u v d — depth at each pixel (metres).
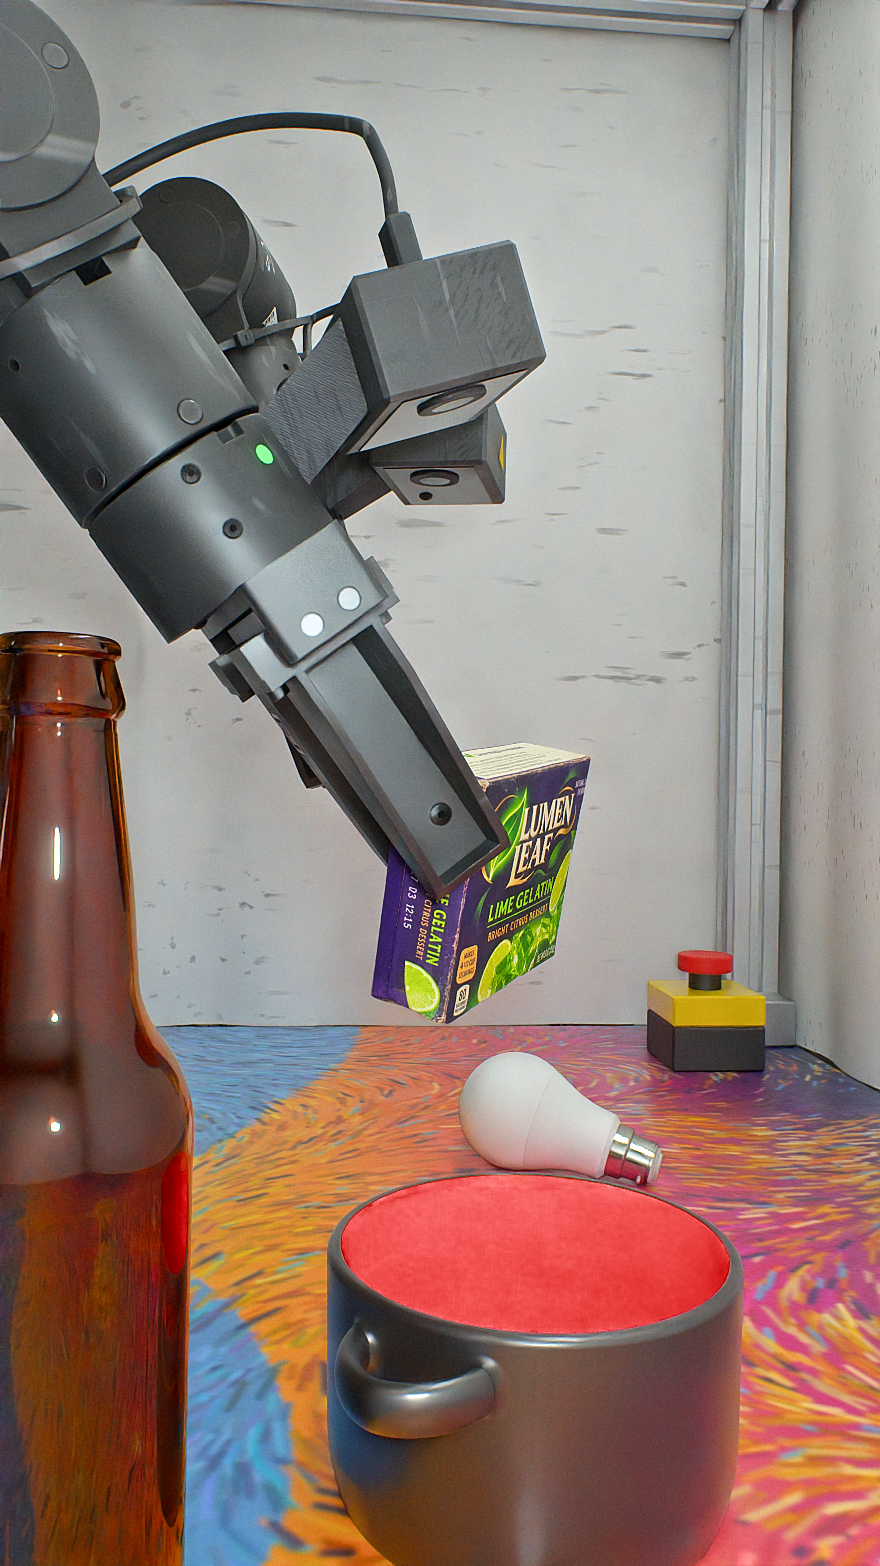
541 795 0.346
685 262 0.967
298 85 0.940
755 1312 0.436
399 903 0.323
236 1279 0.458
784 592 0.930
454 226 0.948
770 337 0.930
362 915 0.944
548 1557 0.273
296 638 0.243
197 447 0.280
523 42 0.957
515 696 0.955
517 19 0.945
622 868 0.963
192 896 0.934
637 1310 0.369
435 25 0.948
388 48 0.946
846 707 0.822
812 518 0.887
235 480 0.284
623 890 0.963
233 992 0.935
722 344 0.974
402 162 0.945
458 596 0.947
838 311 0.853
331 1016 0.941
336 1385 0.276
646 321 0.964
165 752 0.927
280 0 0.927
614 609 0.963
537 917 0.367
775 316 0.928
